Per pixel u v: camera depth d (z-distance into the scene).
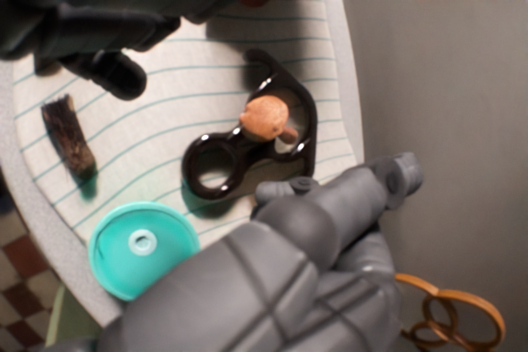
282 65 0.182
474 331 0.267
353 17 0.293
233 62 0.175
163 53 0.144
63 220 0.130
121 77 0.055
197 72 0.162
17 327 0.629
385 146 0.355
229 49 0.169
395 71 0.283
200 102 0.170
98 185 0.142
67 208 0.131
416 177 0.061
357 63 0.332
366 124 0.371
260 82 0.181
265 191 0.087
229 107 0.184
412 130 0.300
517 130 0.162
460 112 0.225
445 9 0.176
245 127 0.167
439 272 0.327
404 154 0.066
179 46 0.148
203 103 0.171
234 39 0.169
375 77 0.317
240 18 0.166
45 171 0.116
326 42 0.218
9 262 0.614
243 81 0.184
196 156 0.164
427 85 0.251
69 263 0.138
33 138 0.106
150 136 0.156
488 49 0.156
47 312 0.748
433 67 0.231
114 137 0.142
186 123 0.168
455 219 0.279
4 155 0.095
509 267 0.203
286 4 0.183
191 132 0.172
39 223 0.120
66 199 0.129
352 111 0.267
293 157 0.211
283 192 0.087
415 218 0.348
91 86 0.123
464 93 0.210
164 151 0.165
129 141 0.148
